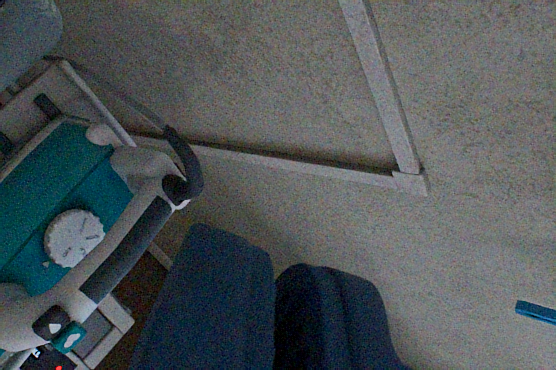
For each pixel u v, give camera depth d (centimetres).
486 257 59.2
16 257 36.2
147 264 164.7
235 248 5.8
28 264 36.9
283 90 55.9
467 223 56.1
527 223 50.4
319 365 5.2
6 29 39.2
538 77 37.0
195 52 59.9
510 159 44.9
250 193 83.6
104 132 40.6
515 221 51.2
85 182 39.5
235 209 93.3
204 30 55.5
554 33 33.8
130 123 89.2
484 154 46.3
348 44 45.0
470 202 52.9
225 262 5.5
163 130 33.3
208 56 59.0
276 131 63.6
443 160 50.1
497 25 35.6
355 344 5.4
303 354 5.7
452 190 53.0
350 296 6.0
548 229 49.4
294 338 6.1
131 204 36.3
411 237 65.4
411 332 92.0
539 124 40.2
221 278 5.3
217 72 60.6
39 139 41.3
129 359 164.7
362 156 57.3
